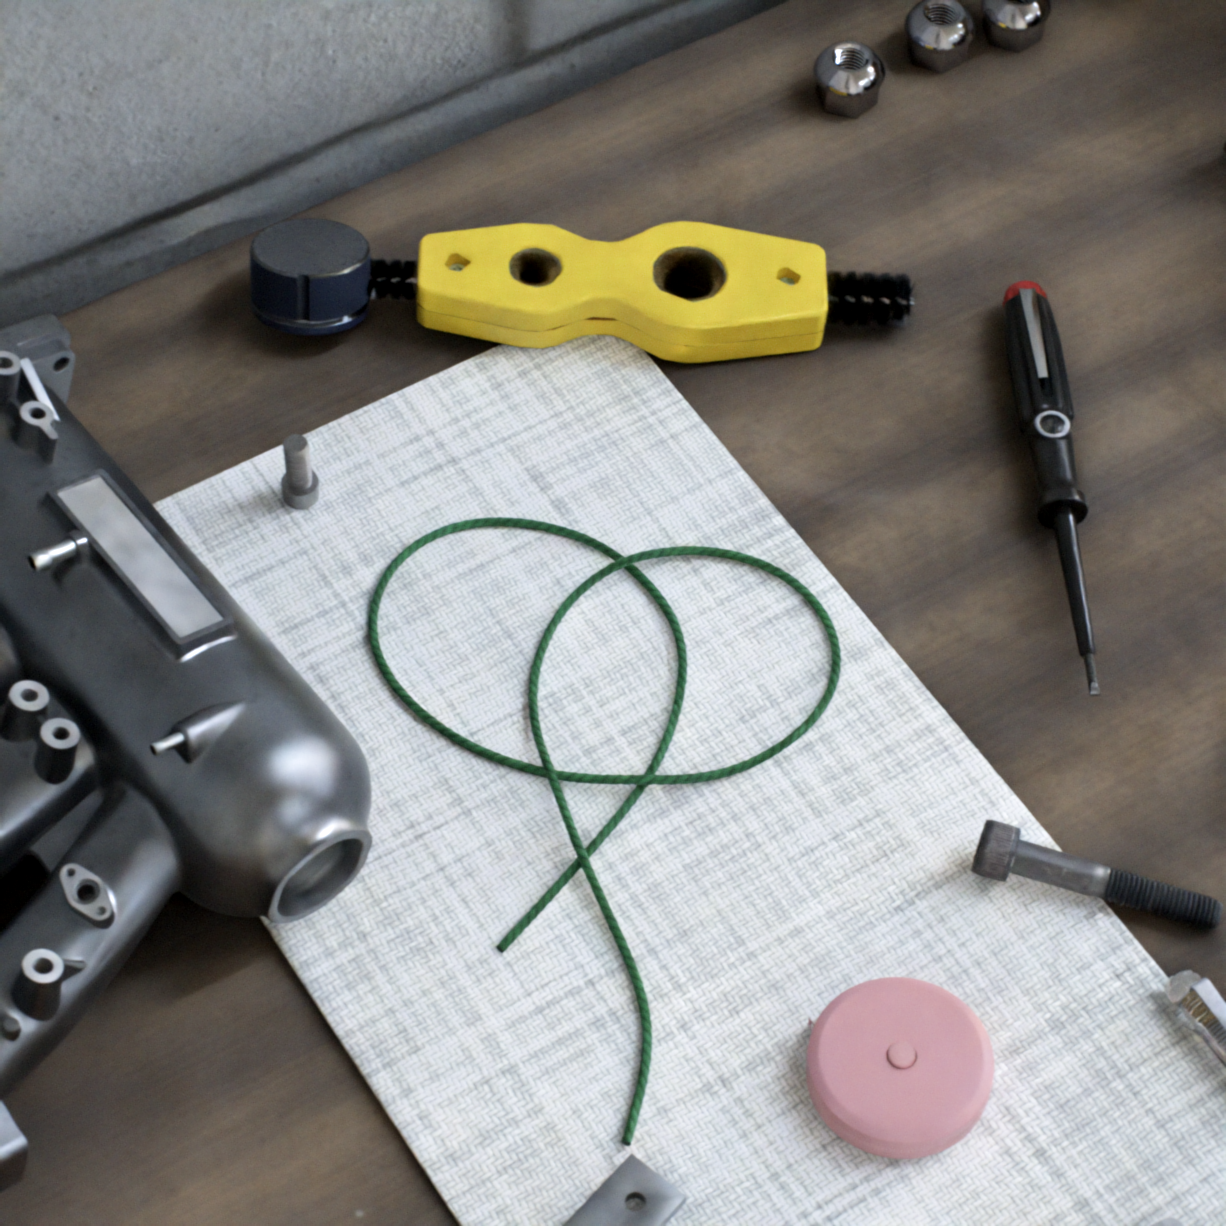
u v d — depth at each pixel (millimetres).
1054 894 874
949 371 992
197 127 1006
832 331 1001
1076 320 1006
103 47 958
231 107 1009
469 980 854
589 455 965
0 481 861
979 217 1032
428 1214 815
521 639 923
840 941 864
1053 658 926
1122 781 900
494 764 896
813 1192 818
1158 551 951
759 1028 847
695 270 998
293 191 1054
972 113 1061
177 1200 816
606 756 899
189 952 860
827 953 861
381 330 997
